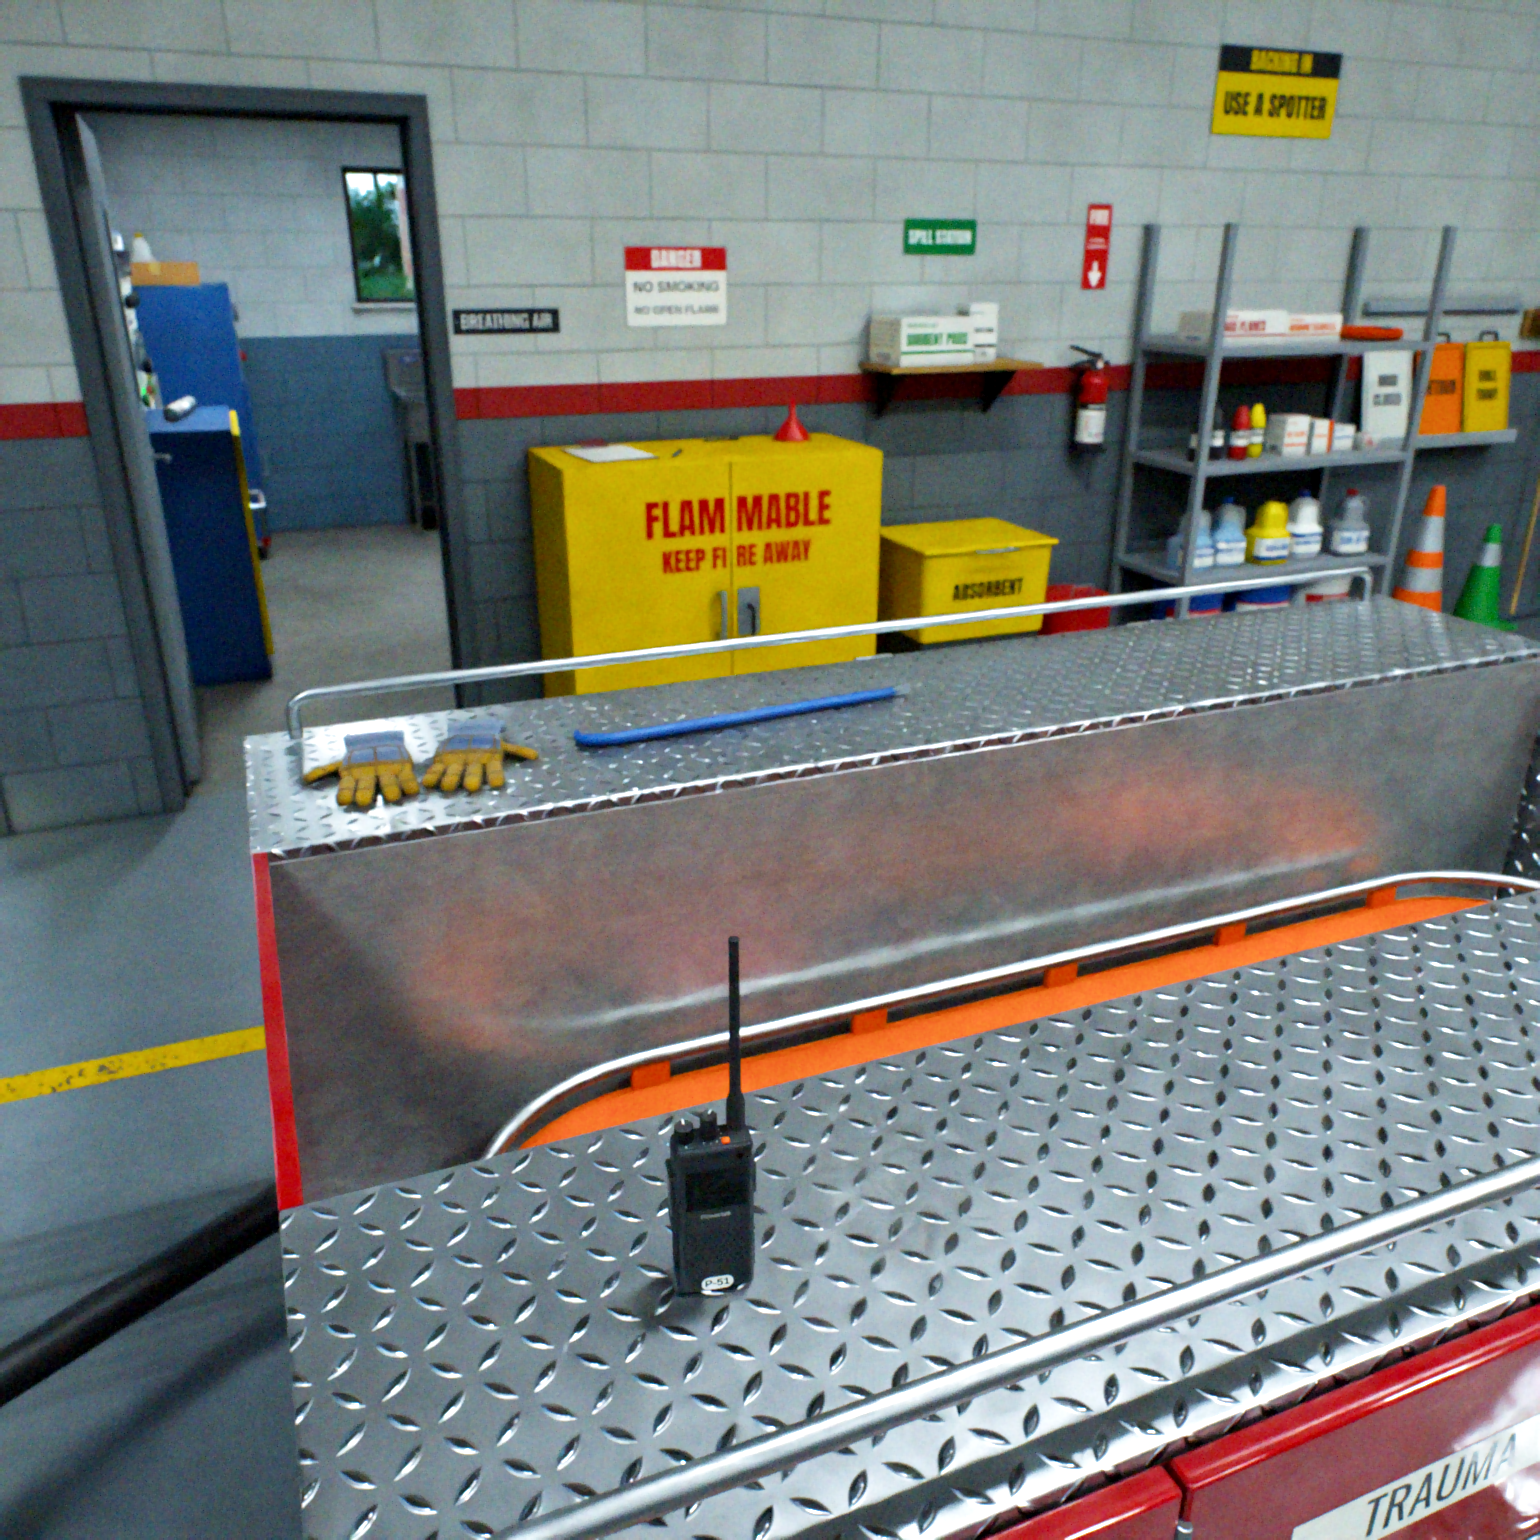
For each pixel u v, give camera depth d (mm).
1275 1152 1080
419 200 3815
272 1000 1292
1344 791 2376
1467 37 5080
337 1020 1737
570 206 3996
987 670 2318
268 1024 1252
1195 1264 961
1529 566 6347
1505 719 2485
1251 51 4724
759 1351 883
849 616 4359
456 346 4012
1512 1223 1002
